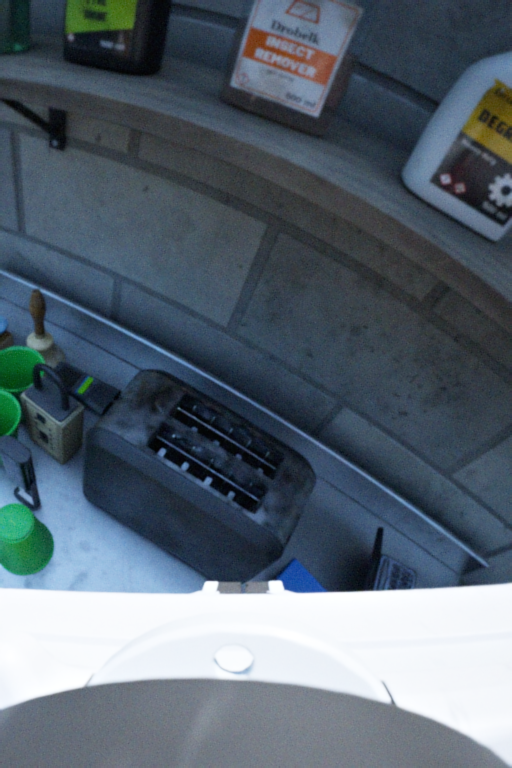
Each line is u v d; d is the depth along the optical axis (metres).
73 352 0.729
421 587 0.649
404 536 0.679
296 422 0.688
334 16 0.155
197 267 0.545
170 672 0.067
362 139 0.269
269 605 0.111
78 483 0.642
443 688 0.058
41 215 0.595
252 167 0.237
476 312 0.368
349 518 0.677
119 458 0.477
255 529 0.455
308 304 0.500
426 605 0.097
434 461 0.572
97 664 0.089
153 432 0.484
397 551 0.667
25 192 0.567
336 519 0.673
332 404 0.612
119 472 0.501
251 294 0.538
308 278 0.469
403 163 0.263
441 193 0.218
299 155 0.225
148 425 0.483
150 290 0.627
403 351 0.470
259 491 0.492
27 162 0.514
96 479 0.550
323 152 0.236
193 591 0.604
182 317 0.638
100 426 0.483
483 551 0.639
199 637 0.065
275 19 0.172
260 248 0.472
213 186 0.429
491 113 0.150
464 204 0.215
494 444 0.481
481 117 0.156
